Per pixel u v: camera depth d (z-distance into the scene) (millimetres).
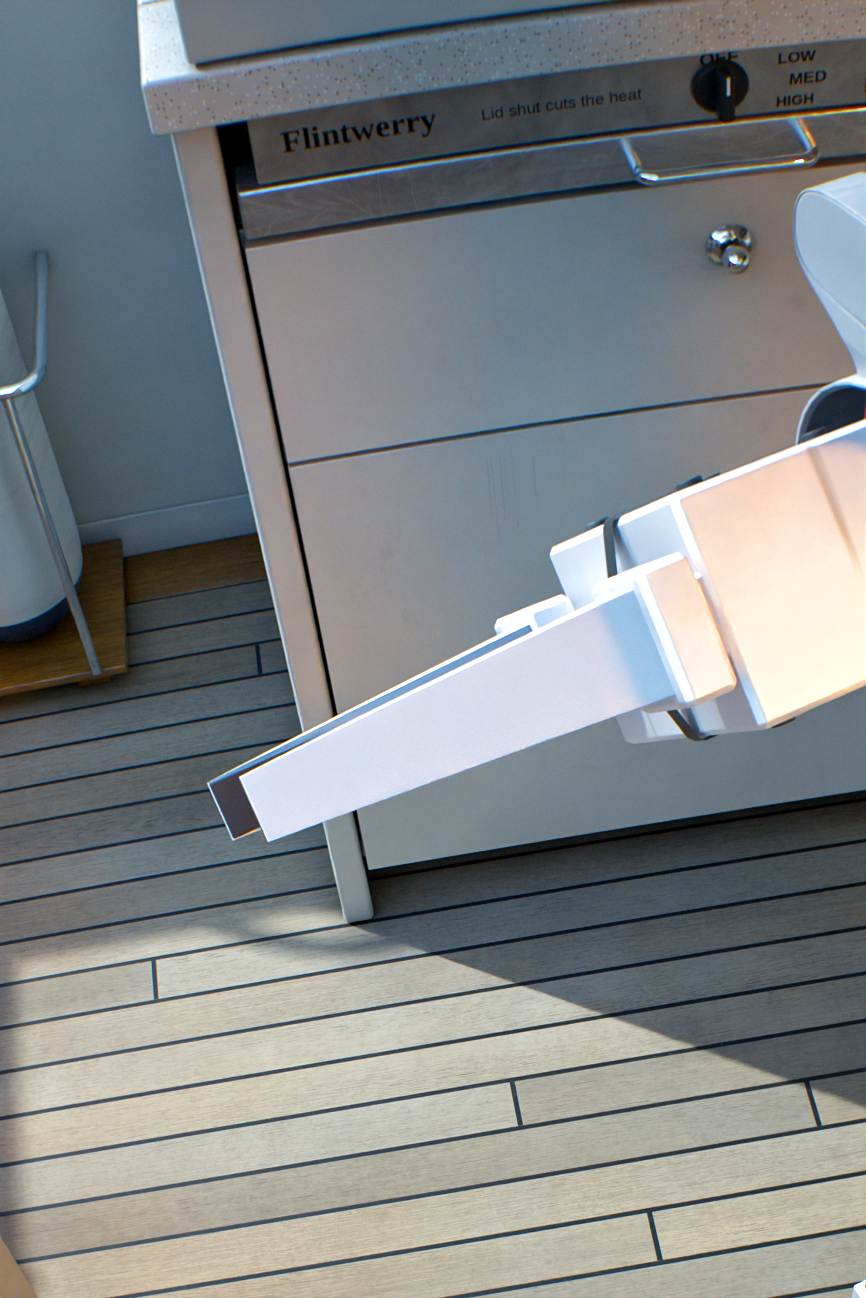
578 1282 1602
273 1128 1716
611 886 1829
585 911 1816
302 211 1179
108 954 1844
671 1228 1621
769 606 375
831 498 375
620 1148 1669
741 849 1839
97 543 2127
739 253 1221
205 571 2139
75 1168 1713
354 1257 1636
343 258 1214
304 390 1302
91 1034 1793
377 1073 1737
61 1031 1799
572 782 1702
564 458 1386
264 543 1419
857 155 1201
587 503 1427
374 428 1340
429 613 1504
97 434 2017
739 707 384
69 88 1663
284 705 2006
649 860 1842
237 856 1896
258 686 2026
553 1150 1675
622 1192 1645
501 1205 1650
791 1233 1607
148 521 2128
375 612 1495
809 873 1815
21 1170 1718
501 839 1756
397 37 1068
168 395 1988
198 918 1858
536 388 1328
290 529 1410
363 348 1279
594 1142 1675
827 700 383
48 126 1694
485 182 1178
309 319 1252
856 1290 1474
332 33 1062
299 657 1525
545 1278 1607
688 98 1140
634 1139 1673
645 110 1145
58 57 1634
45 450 1848
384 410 1327
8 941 1866
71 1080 1767
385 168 1161
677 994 1753
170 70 1073
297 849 1893
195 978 1817
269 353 1271
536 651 365
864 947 1761
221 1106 1734
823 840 1836
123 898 1881
